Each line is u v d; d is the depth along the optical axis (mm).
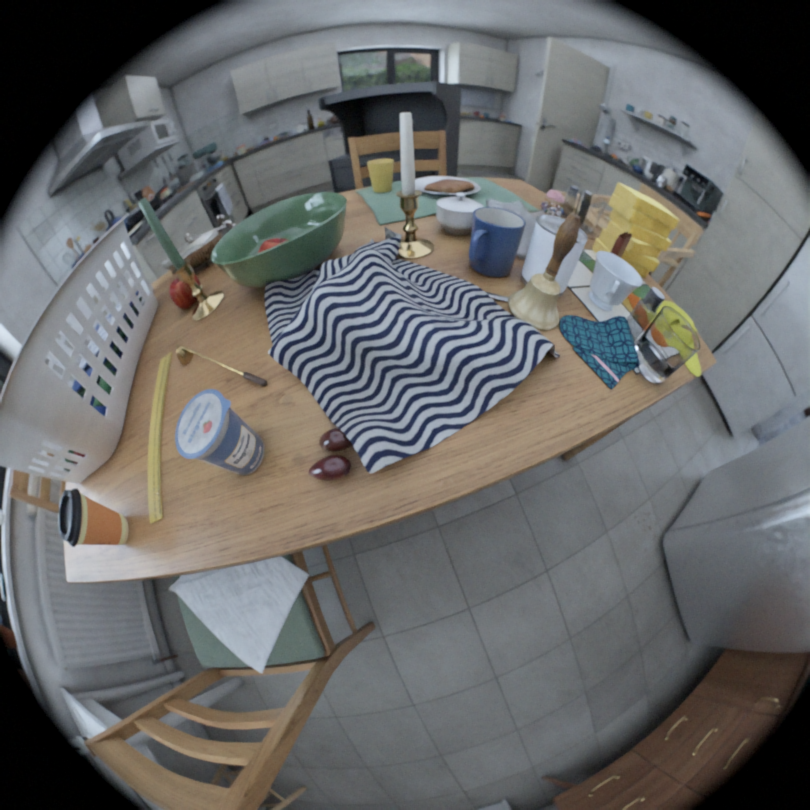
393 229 454
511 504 965
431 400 285
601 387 297
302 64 754
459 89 563
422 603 831
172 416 293
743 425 881
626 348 301
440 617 808
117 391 277
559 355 313
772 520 260
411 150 245
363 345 267
